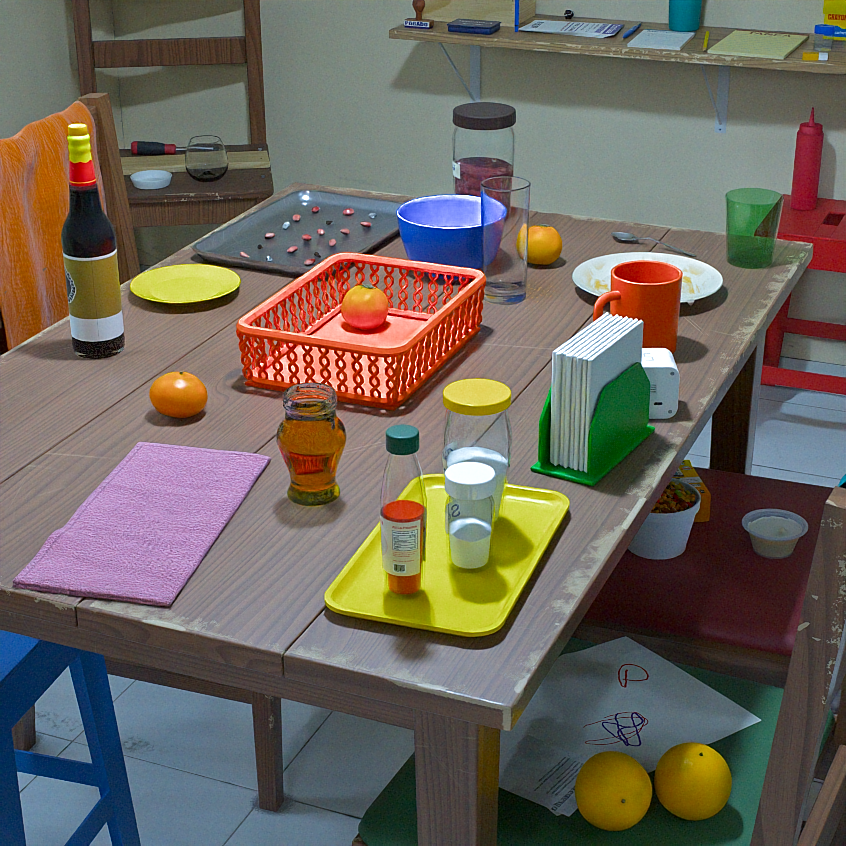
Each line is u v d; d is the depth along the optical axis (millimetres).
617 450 1671
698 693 1800
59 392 1839
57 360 1923
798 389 3687
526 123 3704
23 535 1541
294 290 1929
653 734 1730
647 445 1704
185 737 2520
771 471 3319
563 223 2370
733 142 3535
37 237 2319
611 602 1985
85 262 1872
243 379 1868
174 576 1460
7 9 3640
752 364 2276
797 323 3612
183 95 4027
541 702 1783
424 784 1410
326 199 2454
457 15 3512
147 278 2135
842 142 3445
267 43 3882
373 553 1494
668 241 2294
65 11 3837
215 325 2020
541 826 1599
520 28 3435
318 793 2393
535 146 3717
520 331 1994
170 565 1477
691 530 2134
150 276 2141
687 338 1969
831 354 3635
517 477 1641
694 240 2297
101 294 1892
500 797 1640
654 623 1960
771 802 1384
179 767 2452
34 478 1647
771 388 3693
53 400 1820
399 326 2001
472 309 1960
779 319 3624
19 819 1917
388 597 1426
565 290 2121
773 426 3512
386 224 2361
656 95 3562
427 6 3530
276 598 1434
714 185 3589
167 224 3559
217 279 2141
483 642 1367
